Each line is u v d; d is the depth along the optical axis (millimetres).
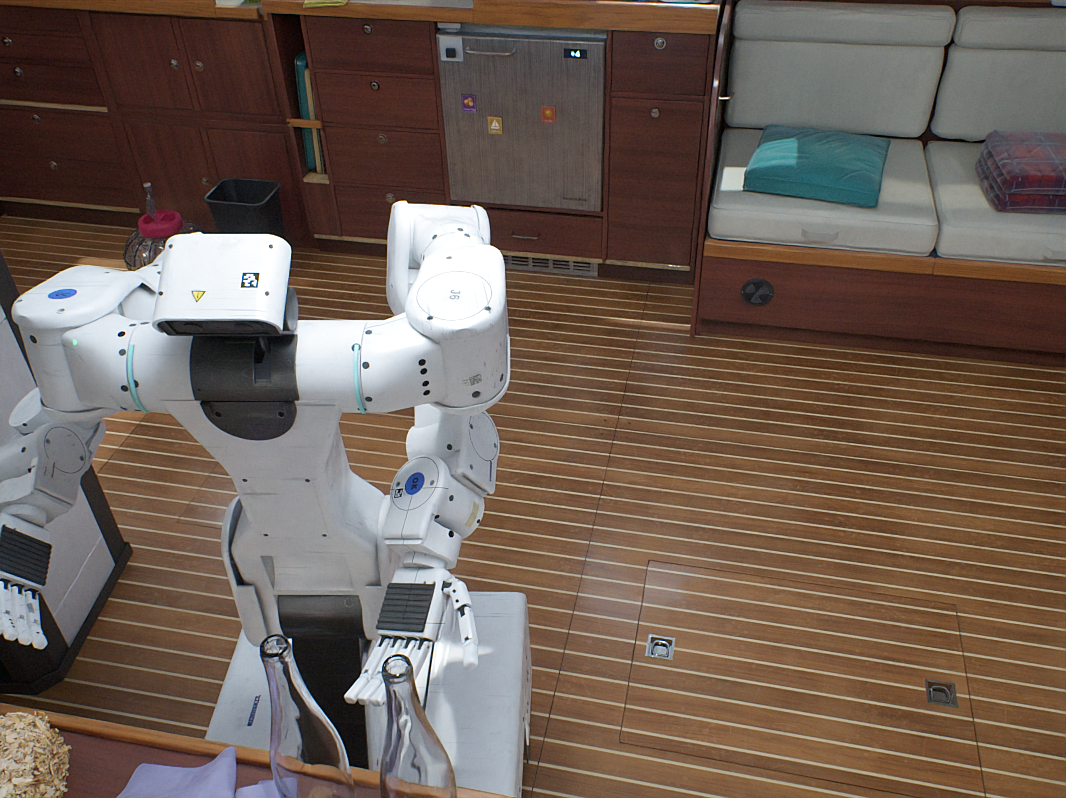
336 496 1206
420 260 1211
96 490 2264
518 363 3004
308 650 1382
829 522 2451
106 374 1048
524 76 2930
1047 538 2393
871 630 2192
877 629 2194
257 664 1705
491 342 1061
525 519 2484
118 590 2338
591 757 1965
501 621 1763
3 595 1189
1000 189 2737
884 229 2752
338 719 1413
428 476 1174
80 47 3274
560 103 2958
